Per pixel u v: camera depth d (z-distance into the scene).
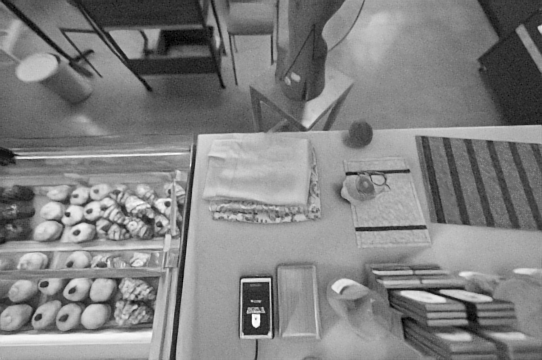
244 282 0.481
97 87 1.842
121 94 1.813
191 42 1.780
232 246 0.541
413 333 0.360
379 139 0.640
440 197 0.572
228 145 0.617
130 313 0.653
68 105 1.781
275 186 0.566
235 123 1.694
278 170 0.574
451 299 0.377
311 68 0.769
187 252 0.538
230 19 1.448
